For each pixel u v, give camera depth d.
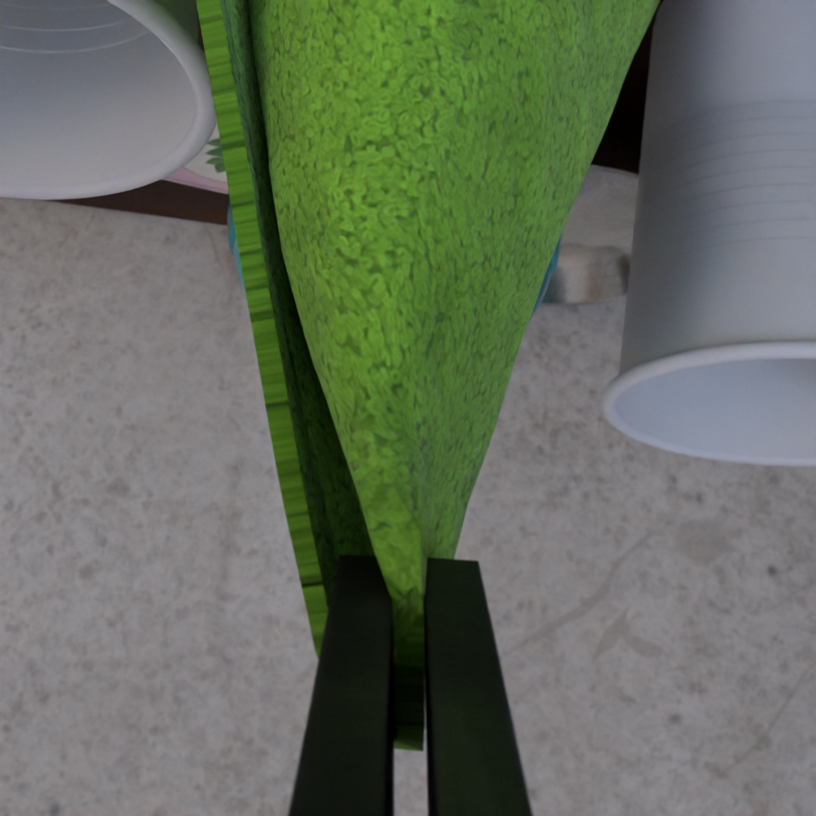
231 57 0.123
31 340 0.486
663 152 0.313
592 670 0.441
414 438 0.104
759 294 0.273
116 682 0.432
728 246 0.283
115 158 0.233
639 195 0.321
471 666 0.082
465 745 0.070
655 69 0.333
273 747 0.425
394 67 0.111
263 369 0.117
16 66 0.249
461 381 0.112
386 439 0.102
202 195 0.486
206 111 0.203
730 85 0.306
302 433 0.117
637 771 0.427
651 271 0.298
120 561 0.450
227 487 0.464
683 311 0.283
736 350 0.265
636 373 0.283
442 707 0.075
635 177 0.369
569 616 0.449
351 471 0.106
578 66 0.128
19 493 0.459
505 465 0.472
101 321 0.491
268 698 0.432
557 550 0.459
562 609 0.450
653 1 0.156
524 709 0.434
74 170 0.237
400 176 0.108
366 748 0.070
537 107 0.121
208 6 0.123
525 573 0.455
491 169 0.115
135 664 0.434
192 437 0.471
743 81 0.304
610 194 0.429
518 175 0.118
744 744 0.432
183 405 0.477
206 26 0.123
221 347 0.488
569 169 0.130
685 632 0.448
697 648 0.446
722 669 0.443
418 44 0.112
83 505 0.458
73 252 0.503
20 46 0.250
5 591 0.443
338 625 0.091
